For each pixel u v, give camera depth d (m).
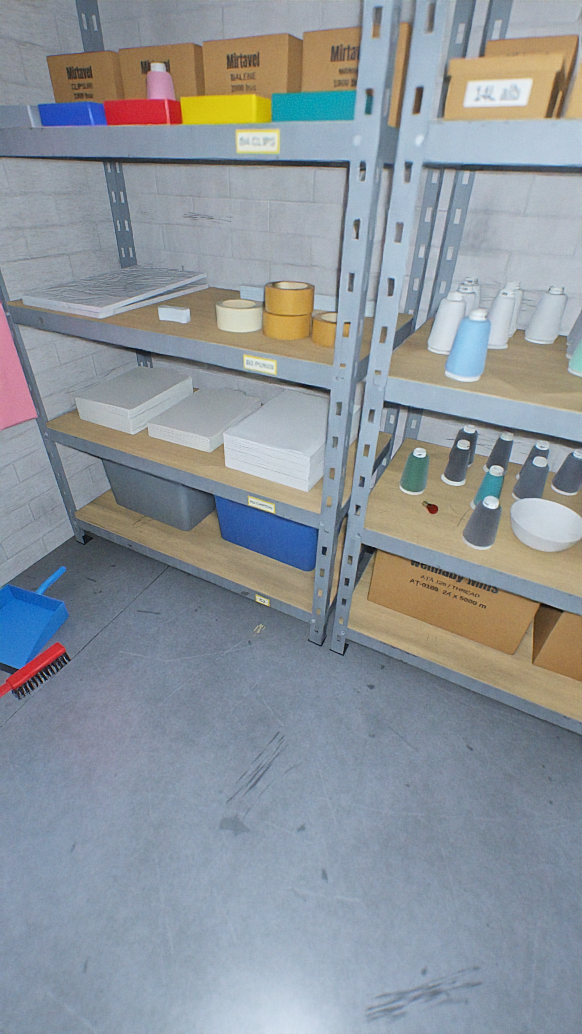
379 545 1.026
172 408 1.400
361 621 1.250
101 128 0.809
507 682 1.108
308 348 0.931
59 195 1.276
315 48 0.829
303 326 0.971
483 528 0.940
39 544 1.568
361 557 1.518
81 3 1.145
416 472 1.099
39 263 1.282
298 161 1.125
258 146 0.704
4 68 1.070
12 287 1.235
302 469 1.100
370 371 0.817
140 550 1.506
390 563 1.195
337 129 0.651
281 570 1.403
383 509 1.080
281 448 1.101
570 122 0.543
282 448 1.102
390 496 1.125
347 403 0.872
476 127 0.583
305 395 1.371
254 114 0.746
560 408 0.715
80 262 1.395
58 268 1.337
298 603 1.297
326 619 1.285
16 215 1.190
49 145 0.873
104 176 1.382
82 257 1.396
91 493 1.715
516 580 0.912
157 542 1.494
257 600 1.343
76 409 1.486
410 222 0.669
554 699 1.075
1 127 0.969
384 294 0.738
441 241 1.050
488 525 0.934
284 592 1.330
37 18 1.100
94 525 1.559
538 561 0.945
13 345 1.100
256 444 1.131
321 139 0.667
